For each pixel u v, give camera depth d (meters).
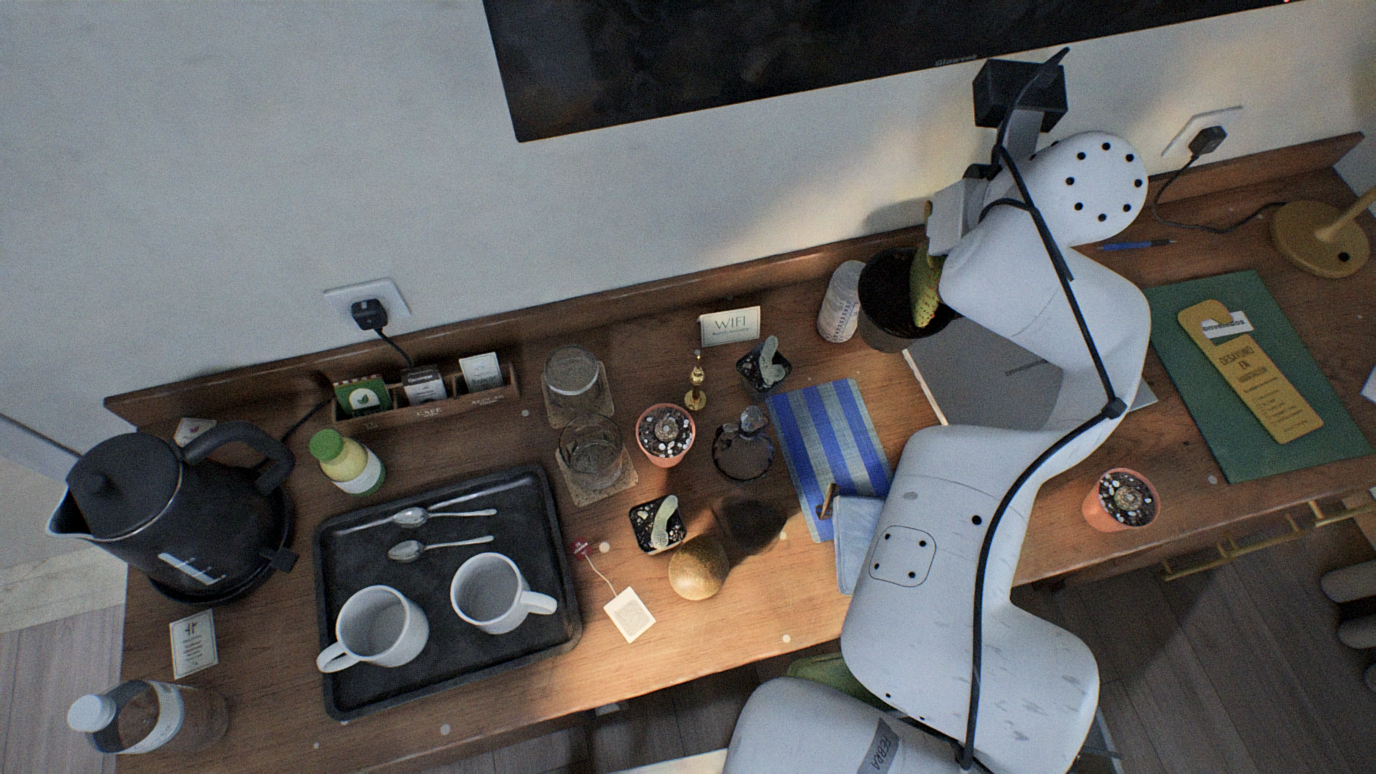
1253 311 1.183
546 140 0.822
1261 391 1.116
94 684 1.609
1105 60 0.951
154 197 0.752
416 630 0.887
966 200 0.650
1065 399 0.536
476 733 0.898
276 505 0.991
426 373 1.042
